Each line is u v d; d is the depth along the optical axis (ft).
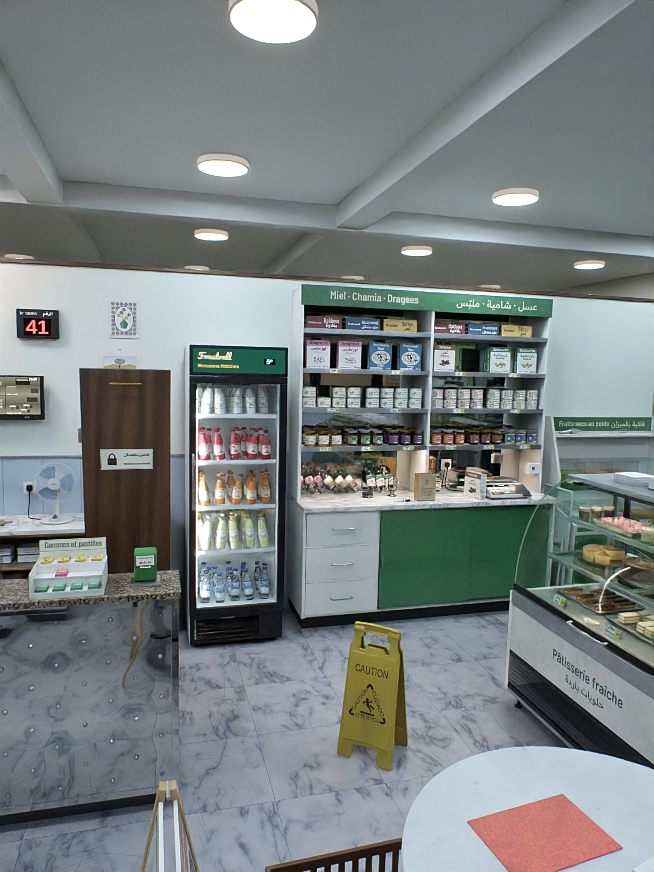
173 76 8.467
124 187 13.736
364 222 14.462
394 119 9.763
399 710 10.008
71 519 13.525
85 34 7.415
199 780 9.113
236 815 8.415
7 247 21.476
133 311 14.166
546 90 7.464
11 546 13.238
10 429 13.779
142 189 13.837
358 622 9.865
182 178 13.119
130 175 12.982
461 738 10.323
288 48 7.654
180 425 14.734
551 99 7.706
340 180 13.011
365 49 7.634
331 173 12.557
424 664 12.919
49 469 13.176
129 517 9.976
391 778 9.265
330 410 14.606
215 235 18.166
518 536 15.666
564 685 9.752
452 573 15.206
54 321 13.625
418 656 13.277
